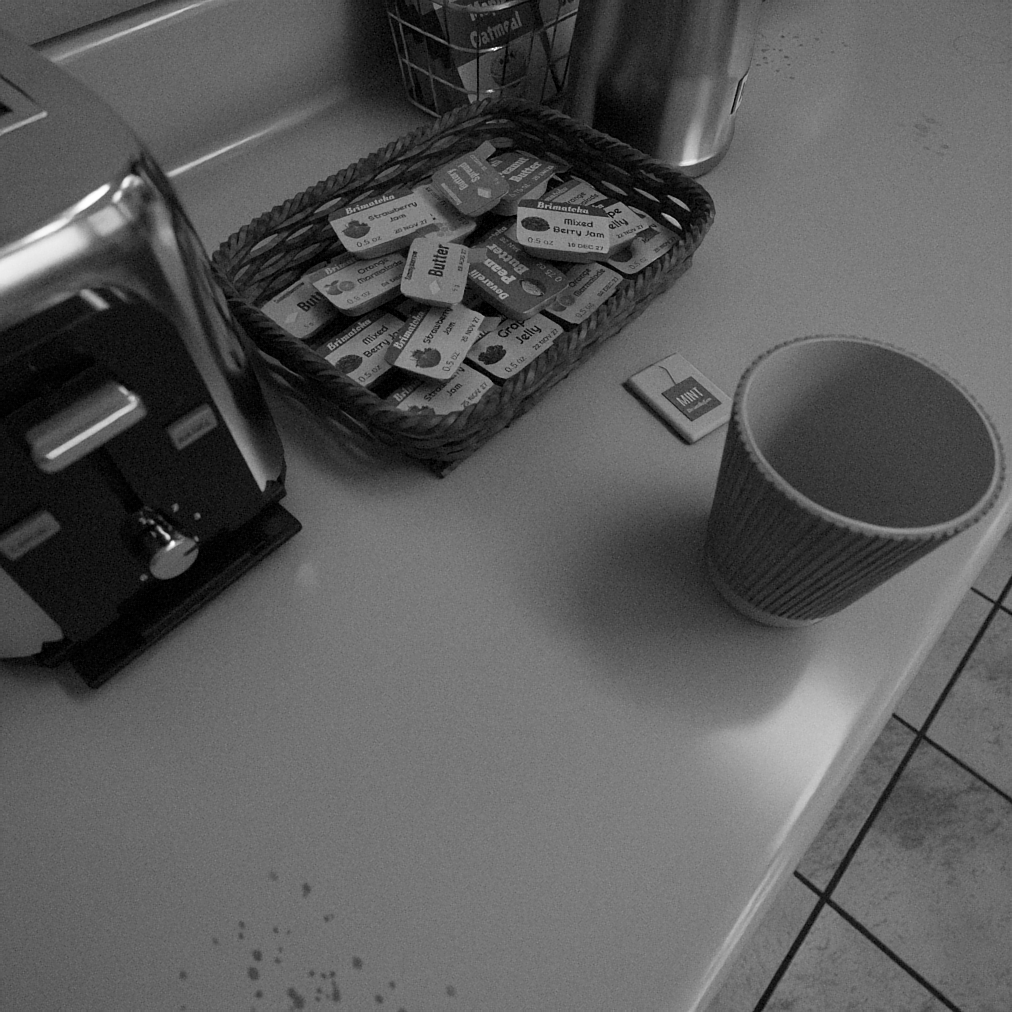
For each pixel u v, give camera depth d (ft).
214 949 0.918
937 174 1.908
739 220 1.776
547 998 0.900
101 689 1.097
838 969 3.482
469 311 1.412
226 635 1.150
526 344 1.428
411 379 1.368
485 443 1.375
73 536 0.906
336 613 1.175
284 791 1.024
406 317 1.507
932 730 4.131
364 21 1.959
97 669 1.056
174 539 0.992
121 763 1.039
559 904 0.957
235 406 1.040
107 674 1.055
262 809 1.010
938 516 1.000
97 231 0.761
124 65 1.586
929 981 3.465
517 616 1.181
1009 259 1.722
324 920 0.939
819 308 1.609
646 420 1.417
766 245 1.726
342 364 1.385
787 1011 3.385
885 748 4.066
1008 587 4.659
